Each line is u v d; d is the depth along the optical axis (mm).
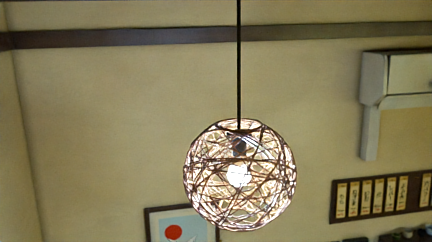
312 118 2107
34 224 1836
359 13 1999
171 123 1946
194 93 1929
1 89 1530
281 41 1951
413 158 2325
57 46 1717
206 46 1878
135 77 1846
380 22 2017
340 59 2047
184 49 1859
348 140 2193
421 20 2086
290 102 2053
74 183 1923
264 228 2234
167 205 2064
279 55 1969
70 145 1868
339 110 2129
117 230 2042
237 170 969
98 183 1950
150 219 2051
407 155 2309
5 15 1651
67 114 1826
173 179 2031
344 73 2074
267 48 1946
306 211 2264
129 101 1871
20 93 1756
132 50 1809
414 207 2412
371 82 2004
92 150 1898
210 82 1931
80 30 1720
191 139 1991
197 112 1959
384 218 2403
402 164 2319
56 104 1803
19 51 1708
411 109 2227
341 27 1978
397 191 2349
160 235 2089
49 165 1873
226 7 1847
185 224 2103
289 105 2057
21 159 1716
